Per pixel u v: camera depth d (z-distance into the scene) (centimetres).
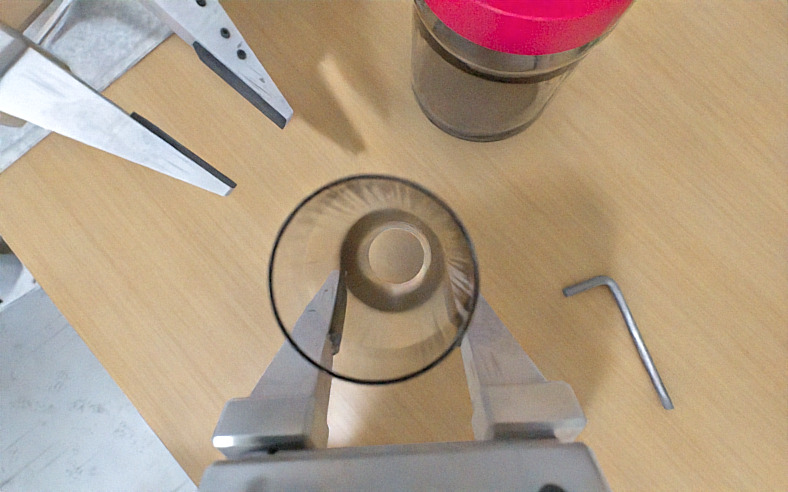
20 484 34.8
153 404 21.2
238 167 23.1
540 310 21.4
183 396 21.2
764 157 22.3
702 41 23.5
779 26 23.5
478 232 22.1
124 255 22.5
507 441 7.7
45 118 8.2
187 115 23.6
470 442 7.7
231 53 9.6
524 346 21.1
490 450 6.6
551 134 22.9
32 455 35.2
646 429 20.4
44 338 36.7
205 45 9.3
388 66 23.8
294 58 24.0
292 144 23.2
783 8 23.7
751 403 20.4
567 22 12.1
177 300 22.0
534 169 22.6
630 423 20.4
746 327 21.0
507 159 22.7
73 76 8.6
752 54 23.3
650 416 20.4
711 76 23.1
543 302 21.4
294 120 23.4
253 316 21.7
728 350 20.8
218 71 10.0
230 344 21.5
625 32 23.7
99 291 22.2
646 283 21.5
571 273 21.6
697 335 21.0
